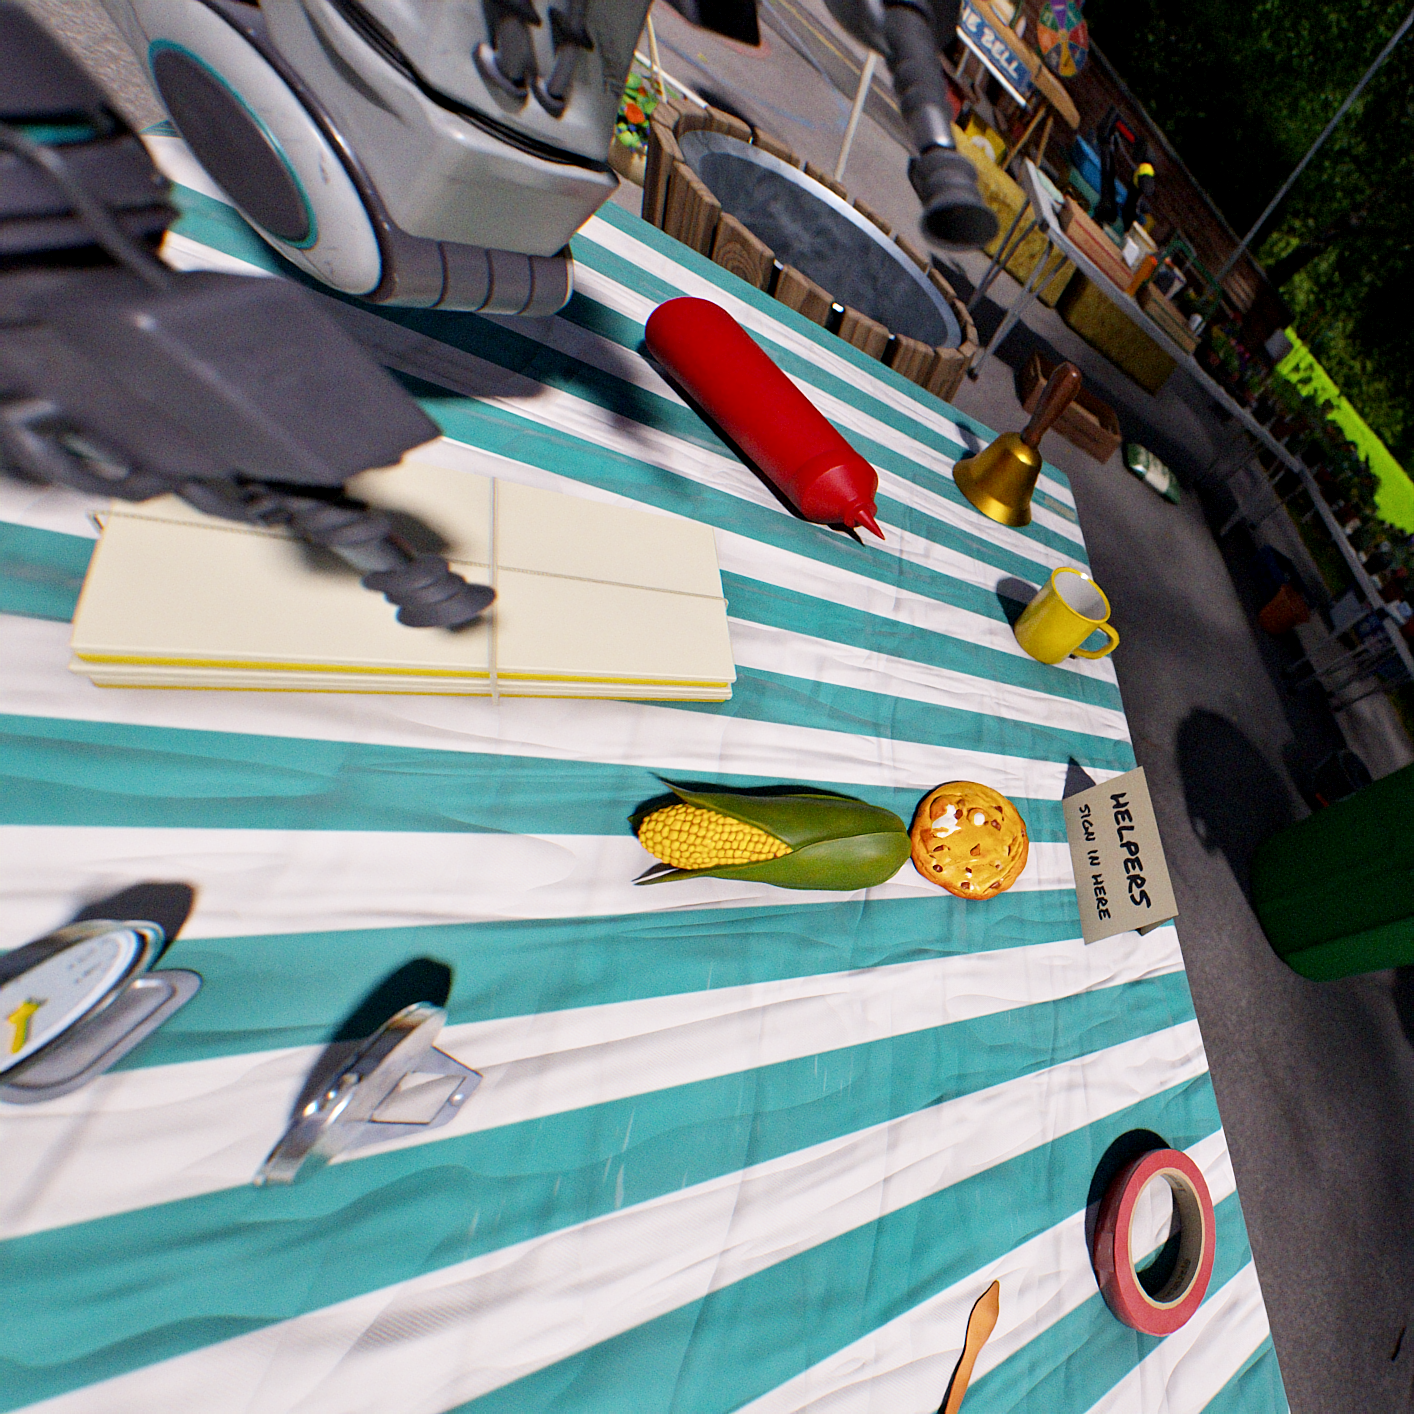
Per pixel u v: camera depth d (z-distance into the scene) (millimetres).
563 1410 212
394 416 136
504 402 380
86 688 220
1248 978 1662
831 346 663
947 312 1019
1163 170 6662
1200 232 7141
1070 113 4177
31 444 111
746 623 419
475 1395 202
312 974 222
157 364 107
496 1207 224
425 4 177
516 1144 235
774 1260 268
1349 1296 1336
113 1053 188
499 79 192
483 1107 234
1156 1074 467
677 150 682
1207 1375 376
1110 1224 365
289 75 201
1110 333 3767
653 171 698
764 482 496
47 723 210
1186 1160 420
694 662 349
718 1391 239
